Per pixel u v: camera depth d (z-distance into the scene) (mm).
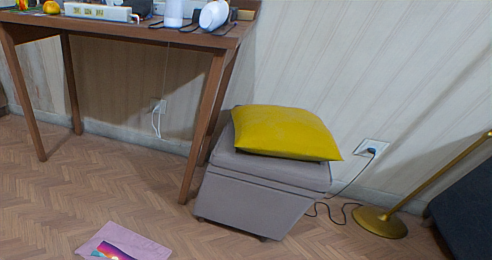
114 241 1158
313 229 1268
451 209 1121
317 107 1223
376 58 1024
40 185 1454
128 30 851
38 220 1253
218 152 949
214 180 1015
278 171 880
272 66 1184
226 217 1126
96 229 1222
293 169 875
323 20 1011
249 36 1142
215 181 1016
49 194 1399
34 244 1146
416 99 1059
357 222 1307
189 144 1658
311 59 1109
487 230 954
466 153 976
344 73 1096
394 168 1269
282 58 1148
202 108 956
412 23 923
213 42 776
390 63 1017
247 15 1014
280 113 931
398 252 1177
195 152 1103
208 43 783
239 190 998
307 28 1046
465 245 1009
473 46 902
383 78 1056
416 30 930
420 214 1361
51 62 1657
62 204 1343
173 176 1559
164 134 1683
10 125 1985
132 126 1744
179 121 1573
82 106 1802
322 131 854
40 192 1409
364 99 1129
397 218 1309
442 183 1229
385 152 1237
